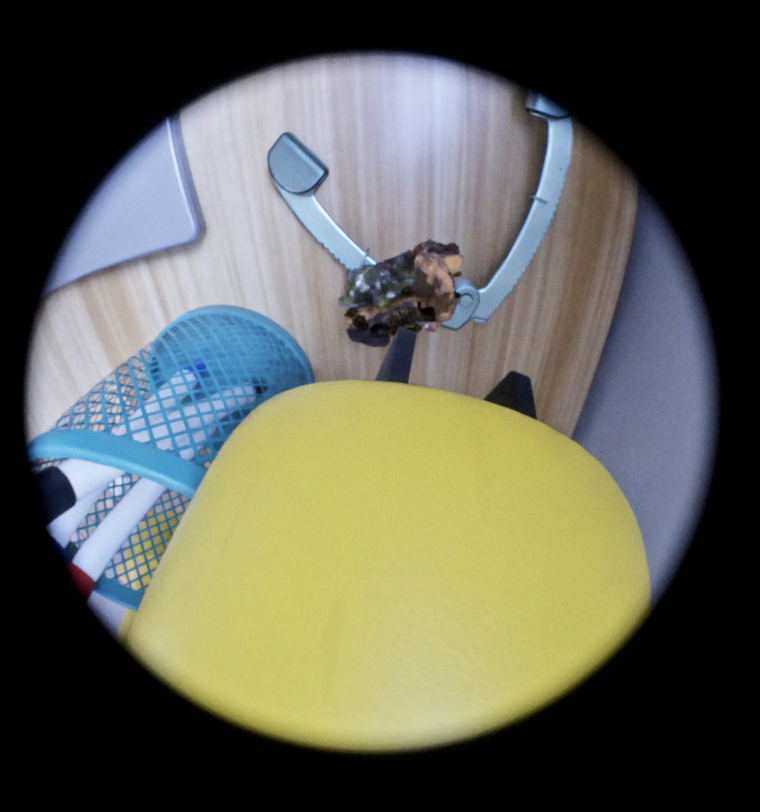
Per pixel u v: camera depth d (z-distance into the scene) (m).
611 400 0.170
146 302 0.128
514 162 0.108
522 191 0.114
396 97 0.095
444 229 0.122
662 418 0.134
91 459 0.052
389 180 0.111
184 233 0.103
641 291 0.139
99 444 0.053
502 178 0.111
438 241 0.124
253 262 0.124
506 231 0.123
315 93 0.092
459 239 0.124
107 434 0.056
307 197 0.109
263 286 0.129
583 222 0.121
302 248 0.122
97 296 0.124
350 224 0.119
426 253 0.113
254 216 0.114
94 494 0.082
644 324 0.140
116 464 0.053
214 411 0.078
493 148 0.105
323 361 0.151
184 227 0.102
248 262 0.124
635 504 0.153
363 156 0.106
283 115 0.096
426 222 0.120
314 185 0.102
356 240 0.122
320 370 0.153
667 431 0.131
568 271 0.133
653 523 0.139
